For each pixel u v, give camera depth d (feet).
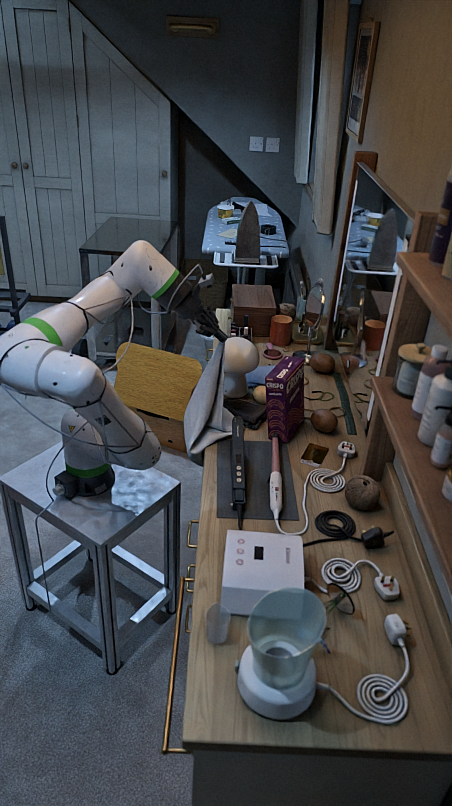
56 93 12.137
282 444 5.783
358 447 5.815
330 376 7.027
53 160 12.833
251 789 3.624
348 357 6.309
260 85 11.795
